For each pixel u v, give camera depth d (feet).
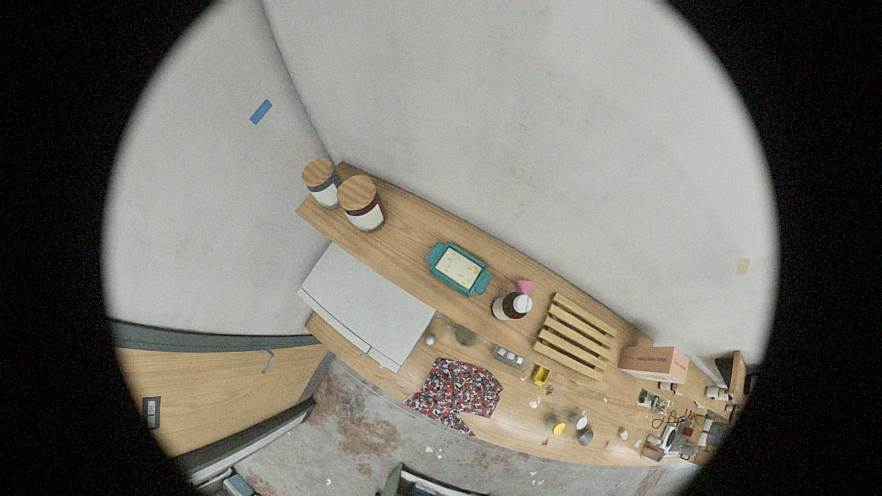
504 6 0.250
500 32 0.332
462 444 4.175
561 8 0.187
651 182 0.419
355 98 0.841
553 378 2.431
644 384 1.317
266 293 1.650
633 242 0.661
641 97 0.255
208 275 0.907
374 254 1.293
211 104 0.443
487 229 1.357
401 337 1.828
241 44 0.345
